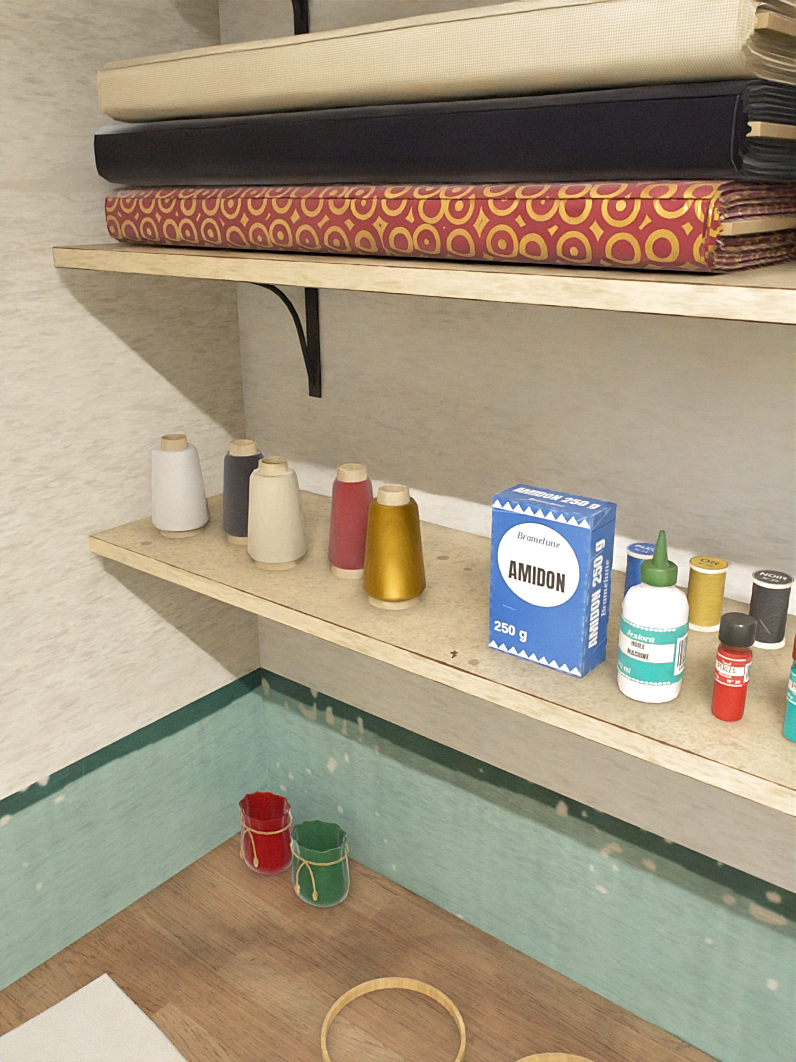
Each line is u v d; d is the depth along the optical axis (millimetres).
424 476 1054
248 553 976
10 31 888
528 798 1084
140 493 1113
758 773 606
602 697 697
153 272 844
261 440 1208
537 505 706
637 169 588
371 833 1280
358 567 906
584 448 917
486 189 653
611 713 676
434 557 962
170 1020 1062
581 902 1076
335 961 1141
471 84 636
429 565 941
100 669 1121
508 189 642
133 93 847
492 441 983
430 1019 1060
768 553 830
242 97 765
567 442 927
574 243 610
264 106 766
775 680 719
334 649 1227
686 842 965
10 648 1022
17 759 1057
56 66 929
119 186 1010
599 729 671
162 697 1205
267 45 736
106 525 1085
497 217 642
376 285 690
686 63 543
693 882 972
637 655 678
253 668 1326
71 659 1086
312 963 1138
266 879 1277
